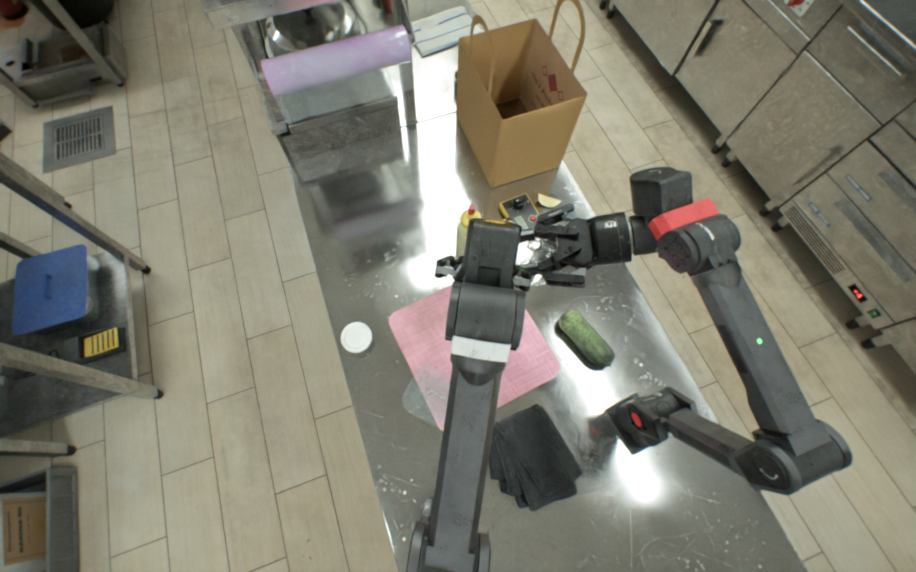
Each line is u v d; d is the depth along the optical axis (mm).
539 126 995
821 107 1660
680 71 2239
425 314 1013
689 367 1834
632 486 867
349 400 1794
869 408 1759
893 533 1582
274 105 1047
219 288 2004
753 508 849
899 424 1733
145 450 1725
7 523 1415
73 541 1578
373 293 1041
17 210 2190
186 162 2301
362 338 961
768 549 821
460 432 424
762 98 1879
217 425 1760
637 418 796
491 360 403
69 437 1748
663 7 2184
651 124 2370
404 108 1220
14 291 1680
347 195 1156
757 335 522
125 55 2613
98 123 2419
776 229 2069
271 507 1638
